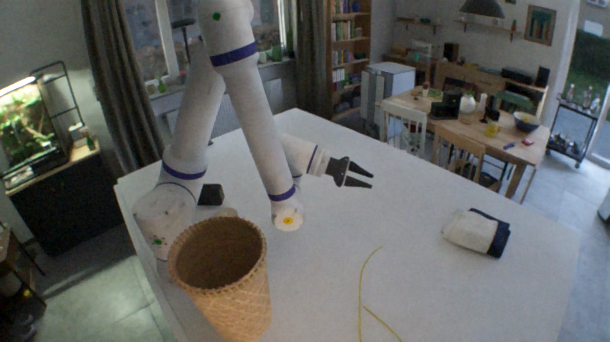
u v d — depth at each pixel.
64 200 1.842
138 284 1.792
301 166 0.894
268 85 3.207
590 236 1.814
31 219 1.666
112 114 2.017
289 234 1.031
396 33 4.510
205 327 0.722
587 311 1.274
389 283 0.829
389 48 4.619
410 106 2.351
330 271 0.884
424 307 0.744
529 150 1.681
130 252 2.050
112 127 2.073
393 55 4.315
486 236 0.890
